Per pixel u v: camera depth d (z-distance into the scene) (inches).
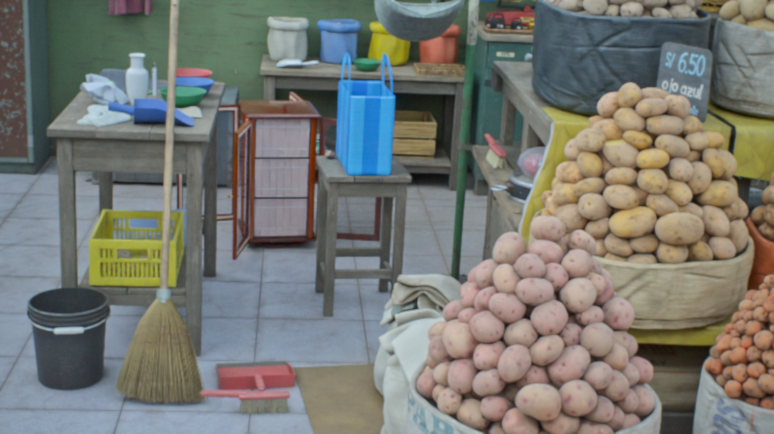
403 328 137.88
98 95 166.85
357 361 165.02
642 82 145.88
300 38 251.46
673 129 128.89
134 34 257.93
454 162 251.57
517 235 109.58
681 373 138.60
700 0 151.61
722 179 131.93
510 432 103.29
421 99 266.54
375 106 172.01
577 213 129.29
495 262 109.72
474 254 212.80
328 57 252.66
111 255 168.53
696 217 124.27
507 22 253.89
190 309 161.77
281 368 161.08
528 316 106.92
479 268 109.69
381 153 174.17
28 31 239.17
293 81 244.80
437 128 268.71
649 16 145.74
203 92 170.31
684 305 126.94
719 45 157.47
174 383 150.65
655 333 130.77
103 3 255.58
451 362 108.81
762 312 118.81
